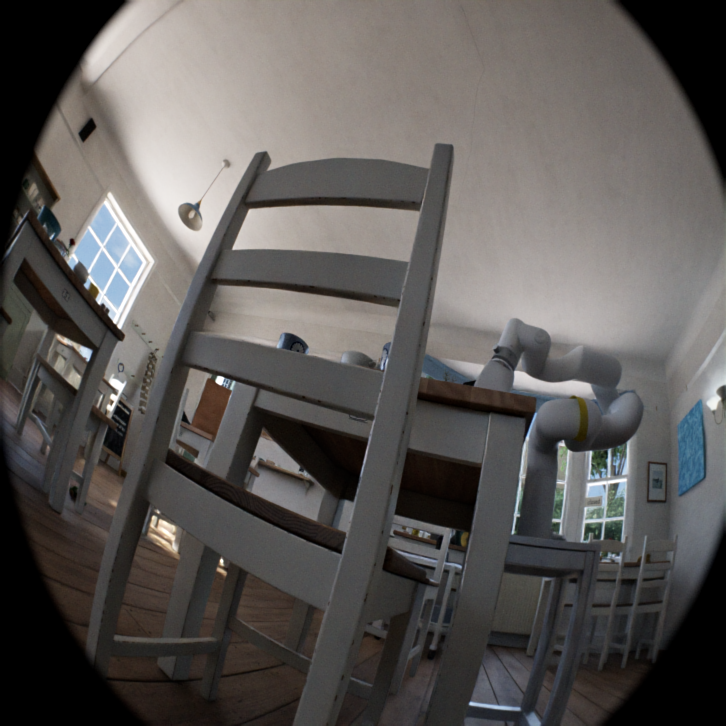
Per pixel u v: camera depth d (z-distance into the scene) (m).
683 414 2.606
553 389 3.798
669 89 1.210
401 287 0.408
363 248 3.580
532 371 0.984
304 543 0.333
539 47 1.557
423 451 0.656
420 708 0.967
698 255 1.947
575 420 0.786
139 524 0.380
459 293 3.632
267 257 0.472
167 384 0.434
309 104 2.443
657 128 1.486
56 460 0.990
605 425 0.823
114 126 2.856
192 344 0.457
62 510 0.888
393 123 2.407
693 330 2.477
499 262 3.123
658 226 2.039
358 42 1.944
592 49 1.375
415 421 0.686
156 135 2.939
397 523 1.804
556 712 0.454
